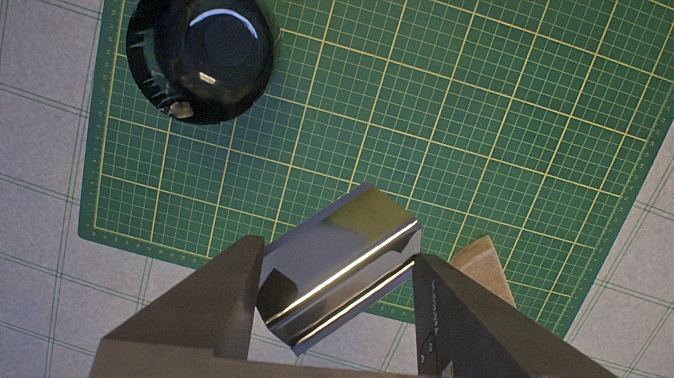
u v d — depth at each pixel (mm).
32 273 451
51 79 389
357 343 472
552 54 376
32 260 446
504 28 370
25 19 373
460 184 413
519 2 364
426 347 155
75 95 394
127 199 421
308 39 375
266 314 162
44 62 385
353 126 397
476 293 137
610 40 372
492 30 371
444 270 159
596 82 383
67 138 406
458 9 366
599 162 405
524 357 95
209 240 433
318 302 167
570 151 402
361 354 476
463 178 411
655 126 394
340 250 173
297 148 404
